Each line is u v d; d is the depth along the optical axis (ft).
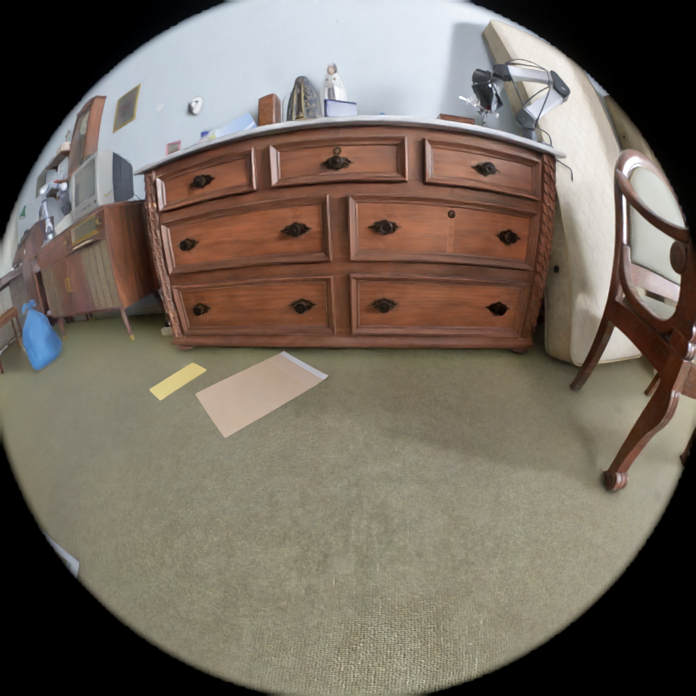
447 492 1.534
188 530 1.229
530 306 2.725
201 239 2.649
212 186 2.353
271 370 2.931
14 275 2.562
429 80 2.683
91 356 3.290
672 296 1.202
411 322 2.985
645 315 1.095
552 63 1.426
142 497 1.363
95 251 2.917
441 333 2.953
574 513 1.111
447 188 2.262
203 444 1.933
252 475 1.704
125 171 2.997
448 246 2.543
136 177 3.550
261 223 2.554
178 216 2.517
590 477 1.314
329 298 2.880
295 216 2.508
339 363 3.055
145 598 0.670
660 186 0.813
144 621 0.494
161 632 0.481
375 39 2.311
